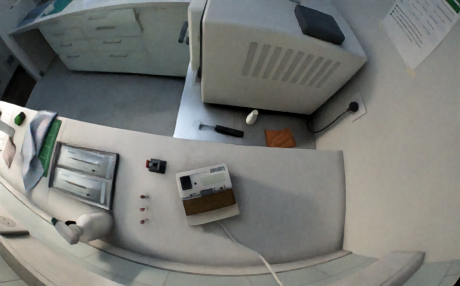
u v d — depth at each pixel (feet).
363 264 0.708
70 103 4.987
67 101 5.012
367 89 1.460
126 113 4.992
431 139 0.586
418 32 0.666
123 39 3.967
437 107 0.548
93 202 1.363
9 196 0.877
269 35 1.351
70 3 3.139
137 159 1.627
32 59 4.596
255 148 1.761
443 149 0.443
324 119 2.317
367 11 1.314
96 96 5.184
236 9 1.406
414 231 0.460
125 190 1.472
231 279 0.959
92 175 1.487
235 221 1.422
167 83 5.558
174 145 1.724
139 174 1.561
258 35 1.370
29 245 0.377
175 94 5.390
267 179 1.620
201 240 1.320
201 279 0.935
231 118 2.547
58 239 0.806
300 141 2.442
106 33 3.747
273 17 1.399
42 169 1.378
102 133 1.711
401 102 0.968
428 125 0.636
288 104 2.330
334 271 0.798
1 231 0.252
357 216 1.226
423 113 0.701
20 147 1.450
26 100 4.851
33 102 4.849
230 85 2.082
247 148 1.757
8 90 4.977
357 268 0.690
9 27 2.851
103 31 3.677
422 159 0.647
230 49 1.559
